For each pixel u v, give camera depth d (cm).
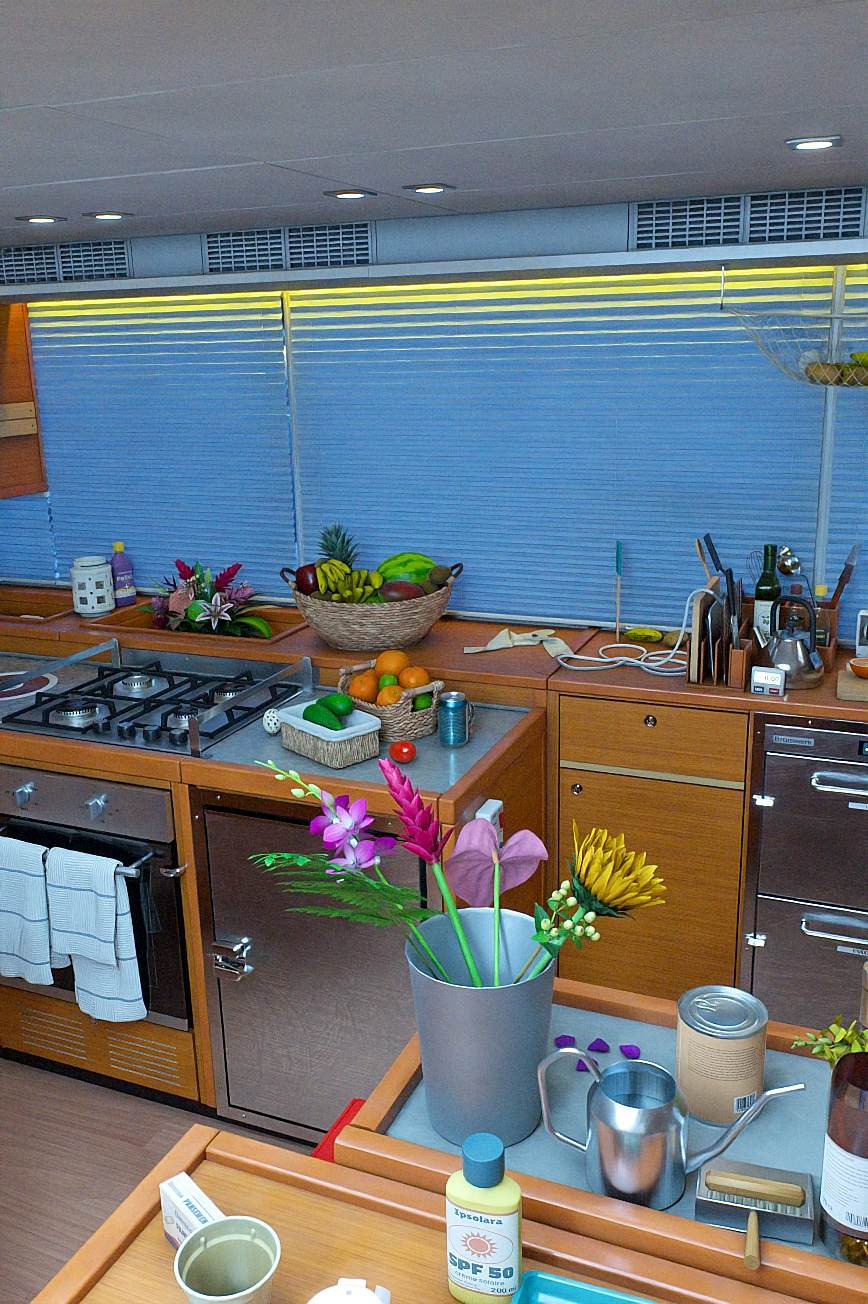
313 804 229.0
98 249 299.3
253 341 328.0
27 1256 227.9
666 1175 111.8
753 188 224.6
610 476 297.7
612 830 269.7
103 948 248.6
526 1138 123.6
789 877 254.9
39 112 137.8
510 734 250.5
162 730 259.8
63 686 299.9
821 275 265.2
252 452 337.9
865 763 241.8
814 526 280.3
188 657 306.2
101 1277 108.3
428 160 180.1
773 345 273.3
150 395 346.8
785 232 232.3
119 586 351.4
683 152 178.5
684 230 240.4
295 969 240.8
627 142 168.0
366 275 258.2
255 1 94.9
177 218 251.7
